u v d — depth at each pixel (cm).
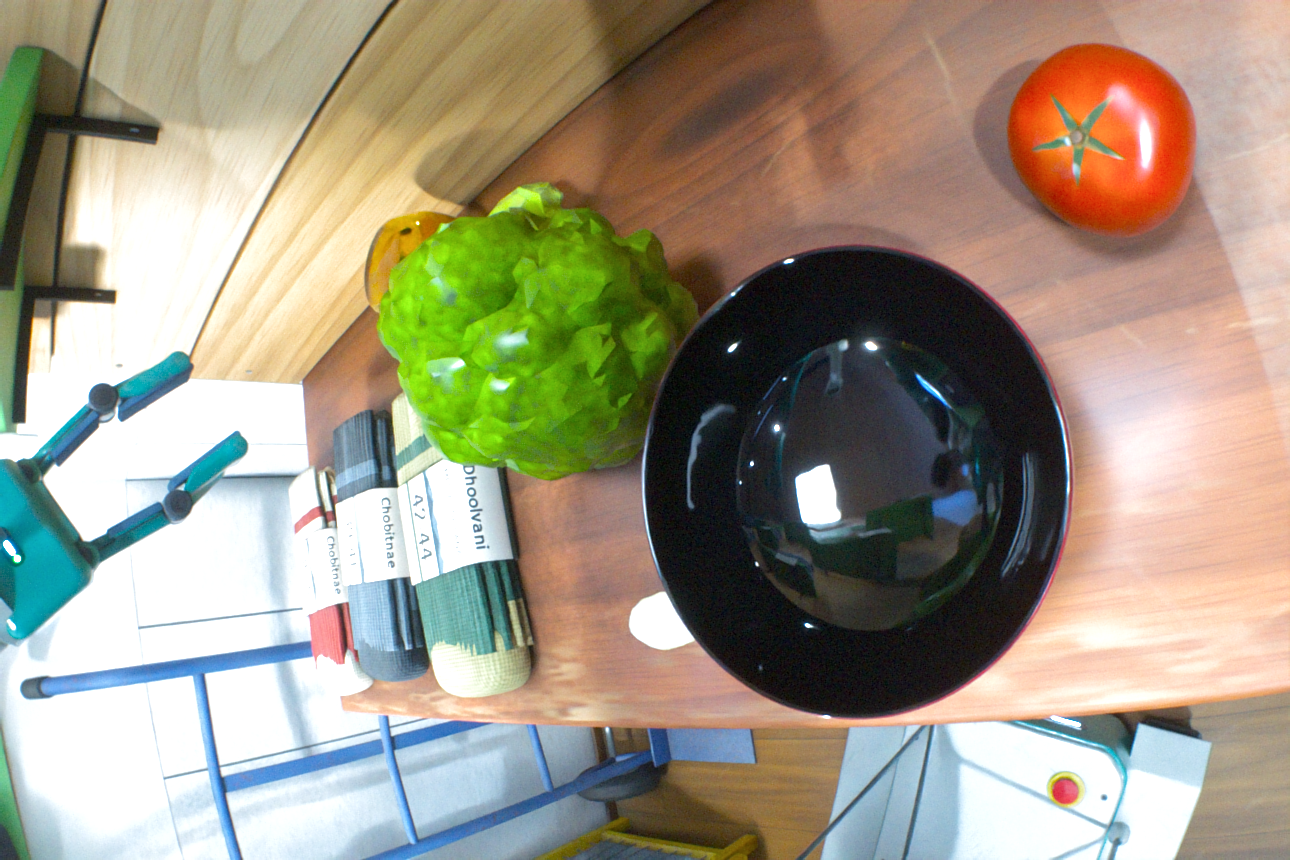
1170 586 18.7
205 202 35.9
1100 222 16.4
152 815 86.2
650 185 33.2
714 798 134.8
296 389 76.5
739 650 23.9
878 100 24.2
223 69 25.9
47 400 58.4
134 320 46.6
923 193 23.5
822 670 22.9
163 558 95.9
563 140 37.7
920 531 23.5
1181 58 15.6
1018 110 16.5
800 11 26.0
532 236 23.4
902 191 24.1
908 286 19.5
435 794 124.2
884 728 92.2
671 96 31.7
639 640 35.9
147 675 74.1
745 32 28.2
